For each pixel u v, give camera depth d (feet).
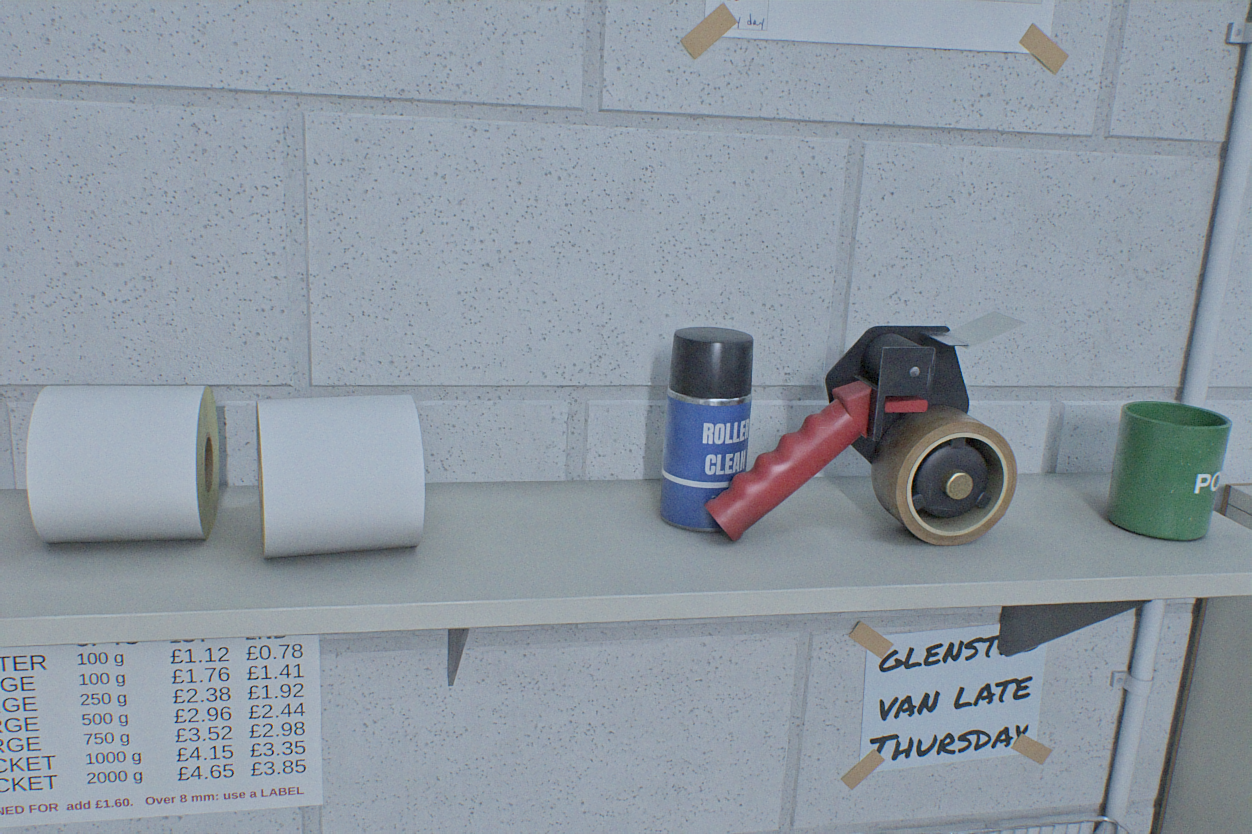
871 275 3.265
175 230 2.858
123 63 2.734
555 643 3.394
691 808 3.631
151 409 2.558
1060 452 3.551
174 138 2.801
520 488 3.153
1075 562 2.838
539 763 3.477
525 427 3.181
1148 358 3.523
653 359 3.203
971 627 3.653
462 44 2.877
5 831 3.195
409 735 3.365
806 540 2.886
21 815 3.183
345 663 3.264
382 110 2.894
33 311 2.843
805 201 3.168
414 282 3.012
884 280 3.277
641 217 3.088
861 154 3.172
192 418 2.560
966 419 2.835
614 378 3.195
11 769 3.142
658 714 3.515
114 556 2.565
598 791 3.546
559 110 2.981
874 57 3.098
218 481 2.870
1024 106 3.222
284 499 2.463
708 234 3.138
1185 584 2.806
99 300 2.867
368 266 2.977
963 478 2.841
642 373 3.207
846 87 3.104
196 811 3.285
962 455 2.856
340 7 2.797
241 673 3.200
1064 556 2.874
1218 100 3.336
